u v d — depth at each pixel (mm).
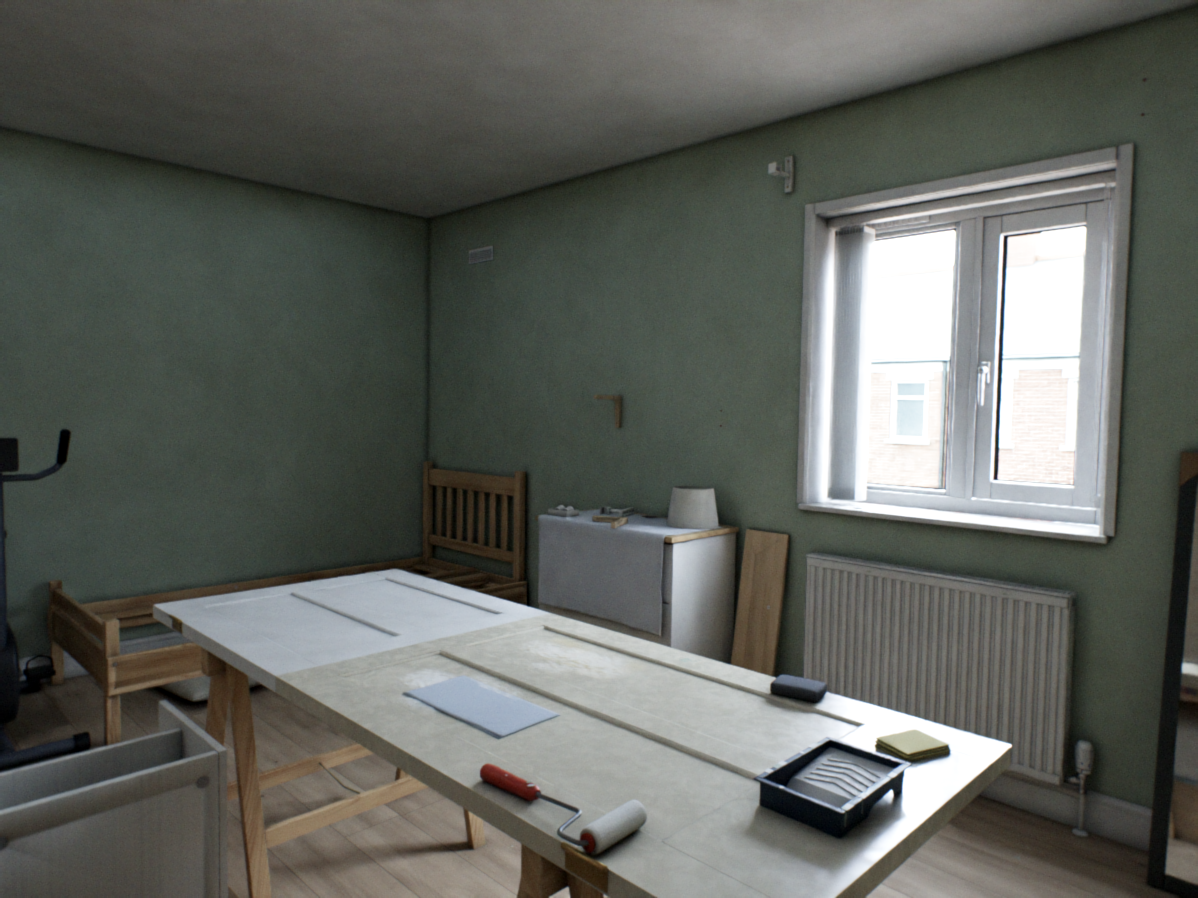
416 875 2177
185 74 2838
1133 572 2383
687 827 1076
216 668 1966
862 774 1186
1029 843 2393
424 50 2614
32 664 3580
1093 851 2355
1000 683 2574
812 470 3158
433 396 4964
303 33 2509
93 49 2649
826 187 3057
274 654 1786
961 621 2656
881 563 2906
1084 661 2480
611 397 3785
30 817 1312
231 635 1927
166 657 3053
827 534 3088
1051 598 2457
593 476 3986
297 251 4371
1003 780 2639
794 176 3153
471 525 4635
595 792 1181
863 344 3048
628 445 3814
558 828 1030
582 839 1005
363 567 4688
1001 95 2610
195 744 1612
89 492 3721
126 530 3838
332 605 2232
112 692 2927
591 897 1098
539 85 2882
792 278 3170
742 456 3357
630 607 3177
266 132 3430
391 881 2147
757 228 3278
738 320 3355
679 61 2664
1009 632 2546
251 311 4210
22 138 3477
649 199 3685
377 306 4730
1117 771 2425
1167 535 2322
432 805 2560
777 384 3229
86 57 2711
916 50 2554
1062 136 2489
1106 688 2440
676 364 3595
